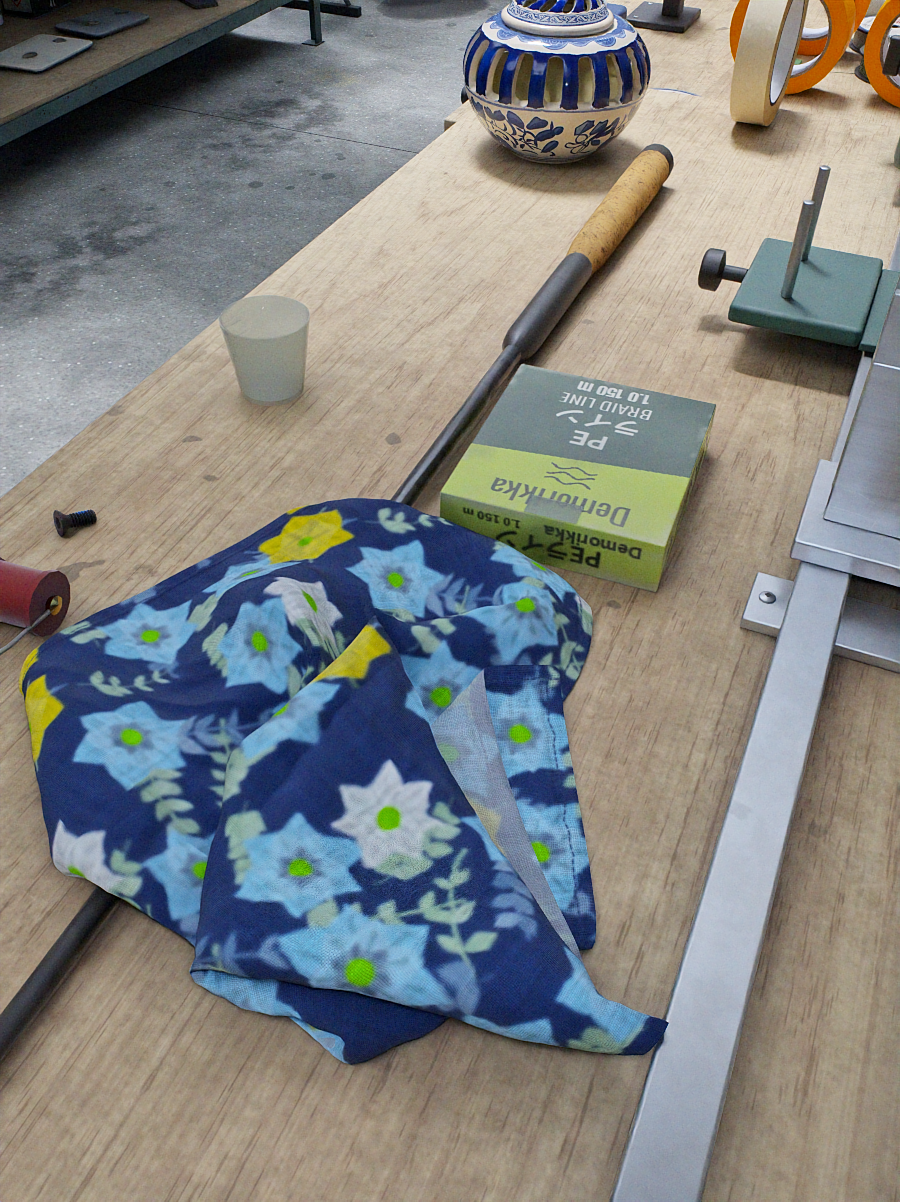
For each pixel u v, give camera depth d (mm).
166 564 448
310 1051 300
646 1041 283
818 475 450
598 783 369
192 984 314
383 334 588
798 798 366
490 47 714
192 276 2346
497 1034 304
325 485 489
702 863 346
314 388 548
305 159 2835
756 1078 296
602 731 386
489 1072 296
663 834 354
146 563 448
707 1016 288
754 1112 290
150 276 2343
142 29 2934
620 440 474
